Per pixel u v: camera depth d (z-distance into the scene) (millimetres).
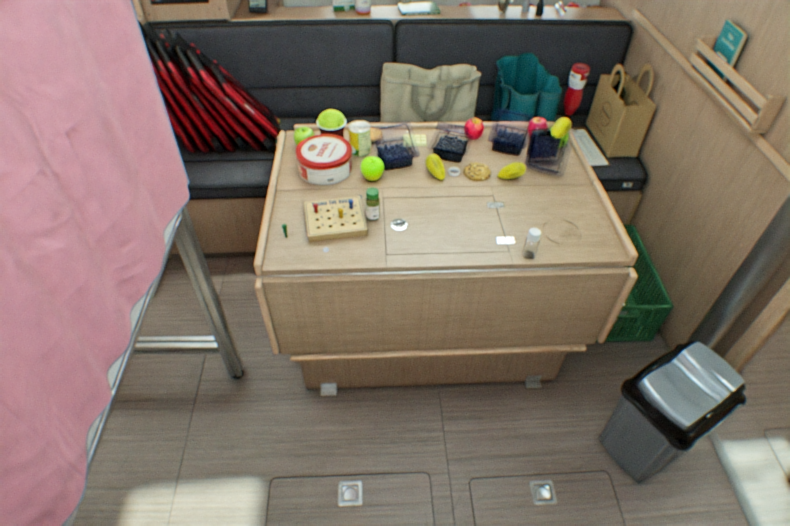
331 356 1706
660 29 2119
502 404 1961
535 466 1795
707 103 1839
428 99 2161
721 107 1750
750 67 1610
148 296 1201
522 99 2039
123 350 1010
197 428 1875
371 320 1596
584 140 2397
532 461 1807
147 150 1143
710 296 1860
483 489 1738
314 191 1692
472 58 2382
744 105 1559
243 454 1811
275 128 2287
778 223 1382
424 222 1594
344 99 2491
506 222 1599
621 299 1555
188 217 1461
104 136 918
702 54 1804
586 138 2409
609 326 1652
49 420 765
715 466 1792
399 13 2379
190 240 1478
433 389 2003
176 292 2325
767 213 1566
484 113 2577
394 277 1467
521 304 1575
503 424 1904
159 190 1215
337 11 2384
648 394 1529
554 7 2473
